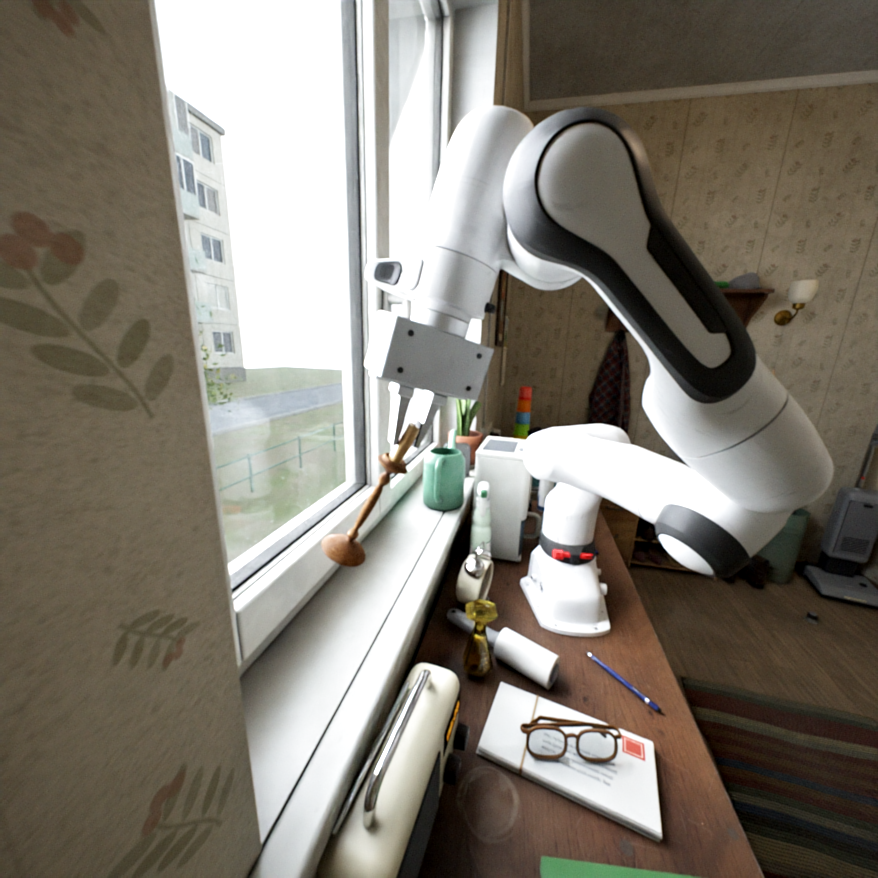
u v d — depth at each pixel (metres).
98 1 0.135
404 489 0.947
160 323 0.168
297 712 0.382
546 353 2.554
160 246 0.165
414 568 0.643
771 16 1.606
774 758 1.319
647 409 0.386
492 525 0.944
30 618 0.132
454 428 1.313
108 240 0.145
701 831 0.426
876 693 1.604
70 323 0.135
